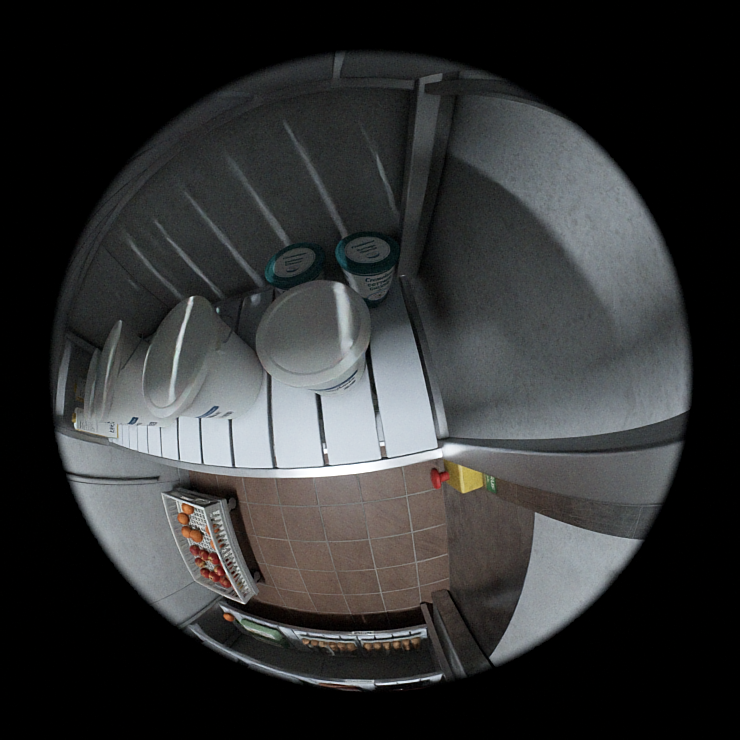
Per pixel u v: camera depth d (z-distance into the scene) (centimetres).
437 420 30.0
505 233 14.3
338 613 49.9
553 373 12.8
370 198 24.4
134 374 16.2
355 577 61.1
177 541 37.8
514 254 14.3
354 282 27.0
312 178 19.1
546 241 9.7
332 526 71.2
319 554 65.7
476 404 28.4
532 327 14.8
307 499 75.3
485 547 33.9
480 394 26.9
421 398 29.4
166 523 40.2
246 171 14.1
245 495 74.3
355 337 18.9
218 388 19.5
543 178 6.0
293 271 23.6
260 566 59.8
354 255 24.2
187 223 16.9
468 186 16.0
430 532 69.3
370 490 77.0
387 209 26.9
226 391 21.2
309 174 18.2
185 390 14.7
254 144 10.2
